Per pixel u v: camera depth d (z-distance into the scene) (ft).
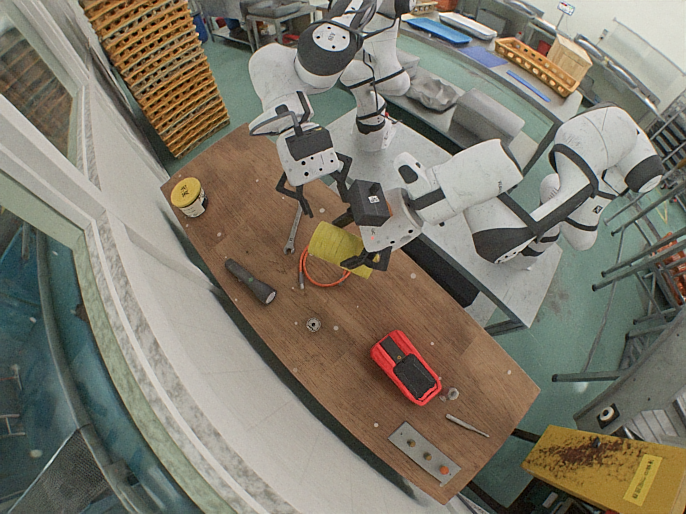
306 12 6.166
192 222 2.403
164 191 2.563
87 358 3.648
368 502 1.103
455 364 1.939
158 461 3.133
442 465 1.605
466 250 2.978
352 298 2.140
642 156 0.784
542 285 2.811
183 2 2.813
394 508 1.233
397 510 1.226
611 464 1.150
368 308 2.111
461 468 1.609
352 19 1.078
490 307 4.223
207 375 1.052
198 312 1.606
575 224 1.759
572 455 1.736
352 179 3.326
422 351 1.985
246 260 2.257
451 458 1.651
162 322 0.894
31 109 1.335
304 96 1.370
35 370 6.289
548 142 3.536
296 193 1.568
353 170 3.376
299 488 0.709
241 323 2.531
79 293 4.234
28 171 0.464
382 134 3.265
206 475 0.566
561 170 1.068
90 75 2.032
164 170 5.778
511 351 4.387
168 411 0.636
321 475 1.069
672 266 3.548
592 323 4.469
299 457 1.089
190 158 6.125
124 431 3.197
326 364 1.958
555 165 1.237
